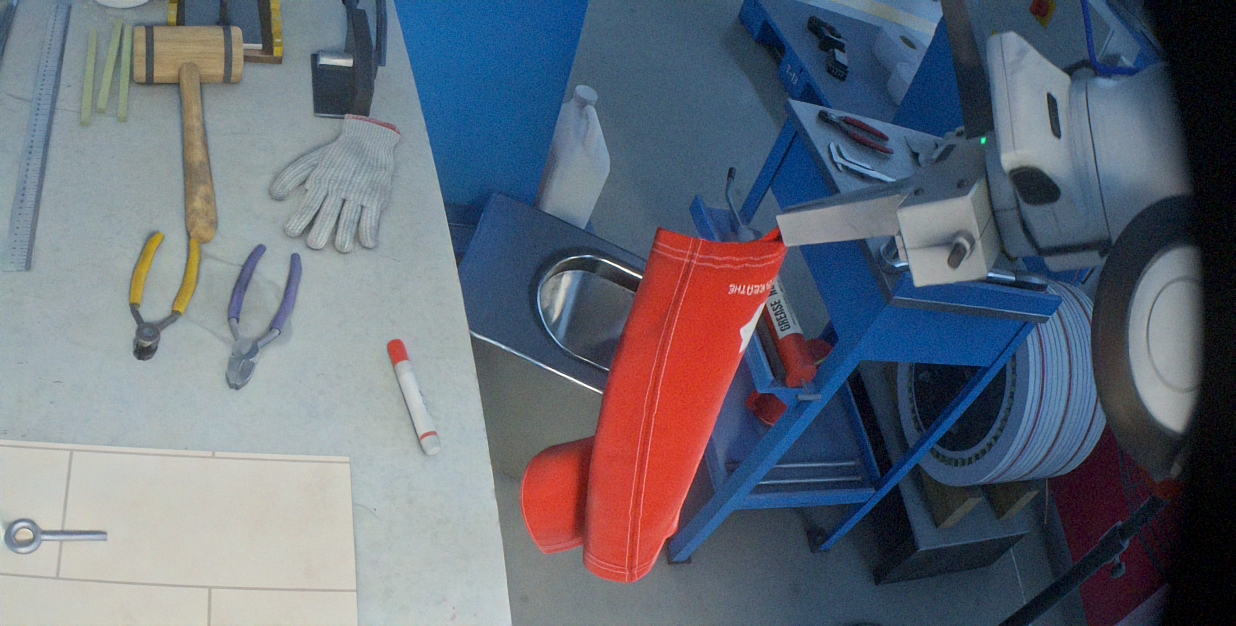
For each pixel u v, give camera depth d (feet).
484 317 4.758
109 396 2.859
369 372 2.934
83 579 2.479
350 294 3.132
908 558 4.745
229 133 3.627
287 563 2.521
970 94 1.012
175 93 3.777
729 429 5.103
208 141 3.593
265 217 3.344
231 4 4.102
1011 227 0.975
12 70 3.864
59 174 3.461
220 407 2.843
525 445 5.298
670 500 1.904
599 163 6.102
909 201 1.087
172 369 2.926
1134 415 0.579
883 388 5.457
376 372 2.935
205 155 3.366
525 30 5.255
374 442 2.775
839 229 1.381
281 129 3.652
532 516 2.416
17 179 3.441
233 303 3.045
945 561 4.859
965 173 1.036
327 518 2.608
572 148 6.109
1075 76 4.165
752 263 1.596
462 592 2.471
